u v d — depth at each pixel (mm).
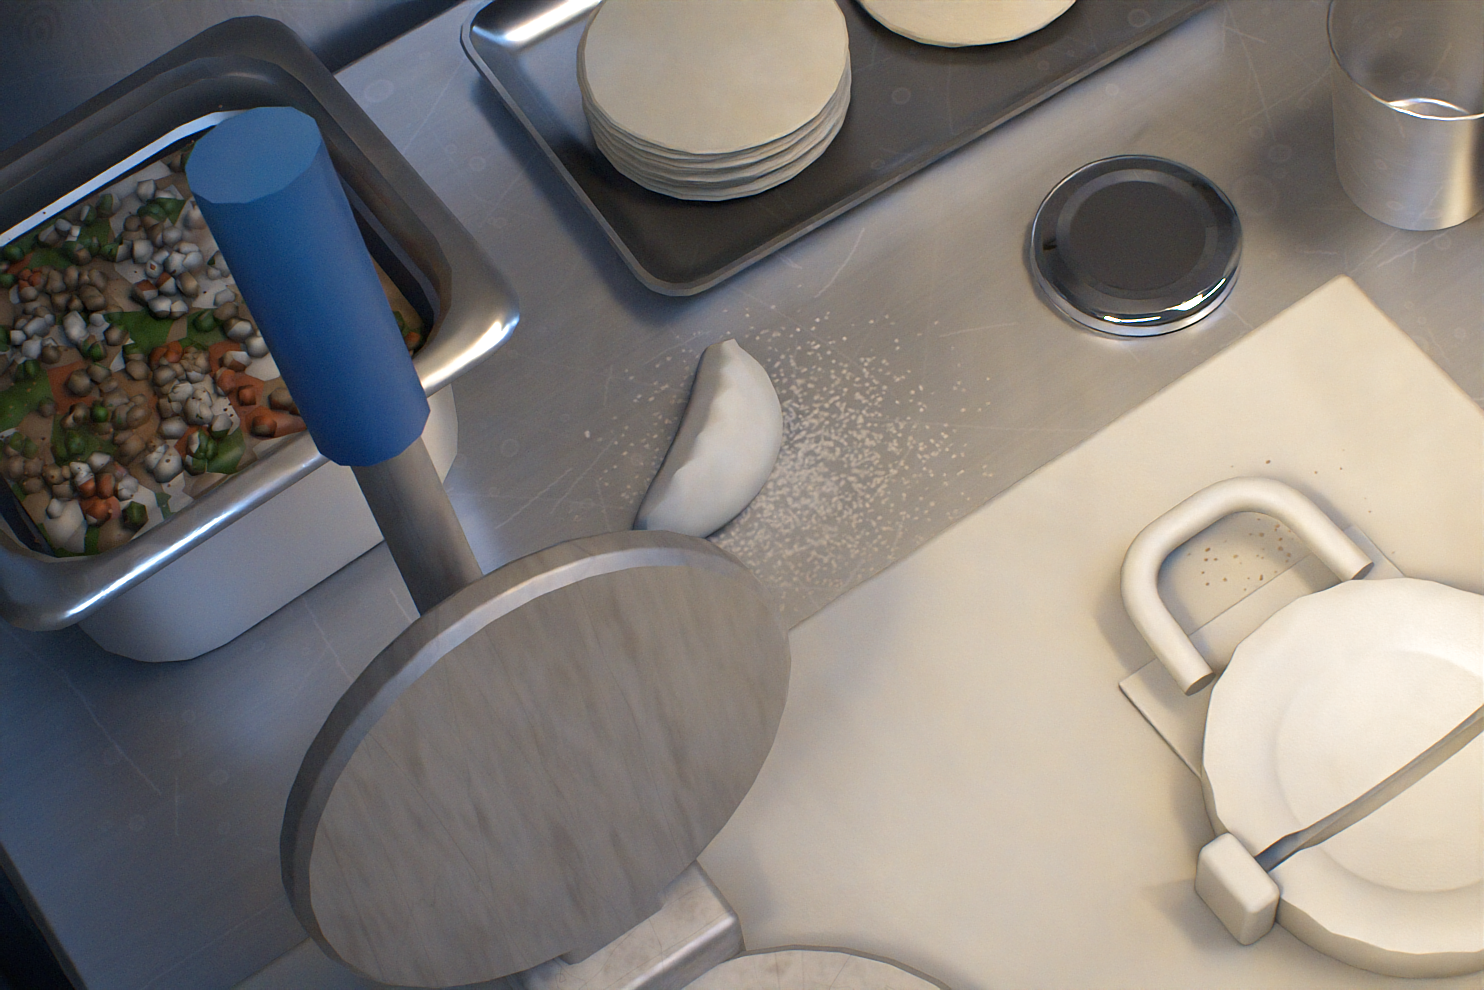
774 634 733
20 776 879
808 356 934
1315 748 815
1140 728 835
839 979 786
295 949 822
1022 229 953
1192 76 980
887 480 908
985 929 807
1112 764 830
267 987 816
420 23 1022
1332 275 934
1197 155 963
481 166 986
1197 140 966
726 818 771
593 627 690
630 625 698
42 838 868
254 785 871
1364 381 889
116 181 898
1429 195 916
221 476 831
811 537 900
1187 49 986
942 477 907
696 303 949
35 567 800
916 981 784
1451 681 820
